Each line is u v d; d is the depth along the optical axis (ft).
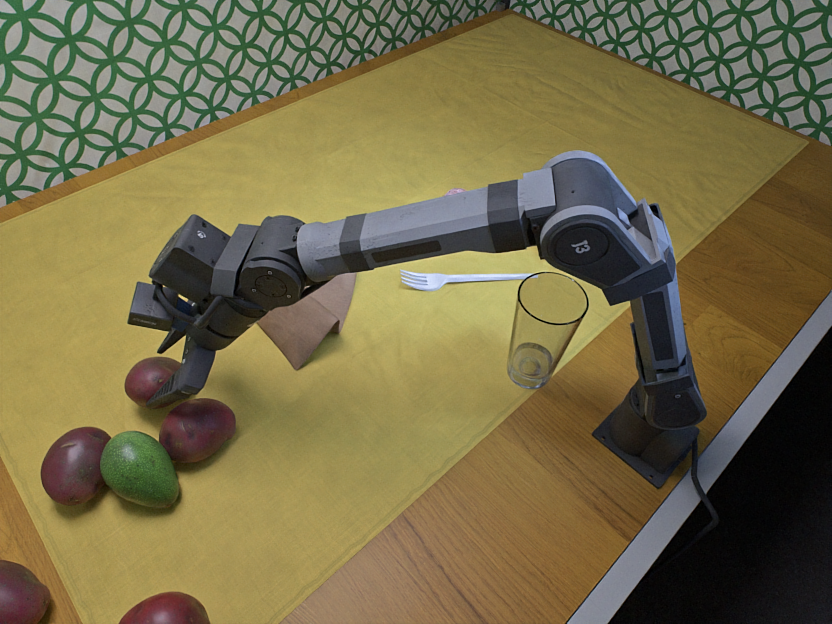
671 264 1.482
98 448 2.074
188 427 2.103
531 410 2.424
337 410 2.400
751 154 3.723
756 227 3.245
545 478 2.226
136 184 3.367
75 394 2.421
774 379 2.569
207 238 1.716
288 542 2.041
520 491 2.189
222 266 1.686
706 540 4.638
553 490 2.194
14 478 2.171
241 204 3.267
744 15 3.799
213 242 1.726
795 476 5.021
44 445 2.264
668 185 3.480
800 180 3.552
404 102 4.045
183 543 2.030
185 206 3.245
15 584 1.761
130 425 2.331
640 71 4.436
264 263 1.607
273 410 2.393
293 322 2.511
